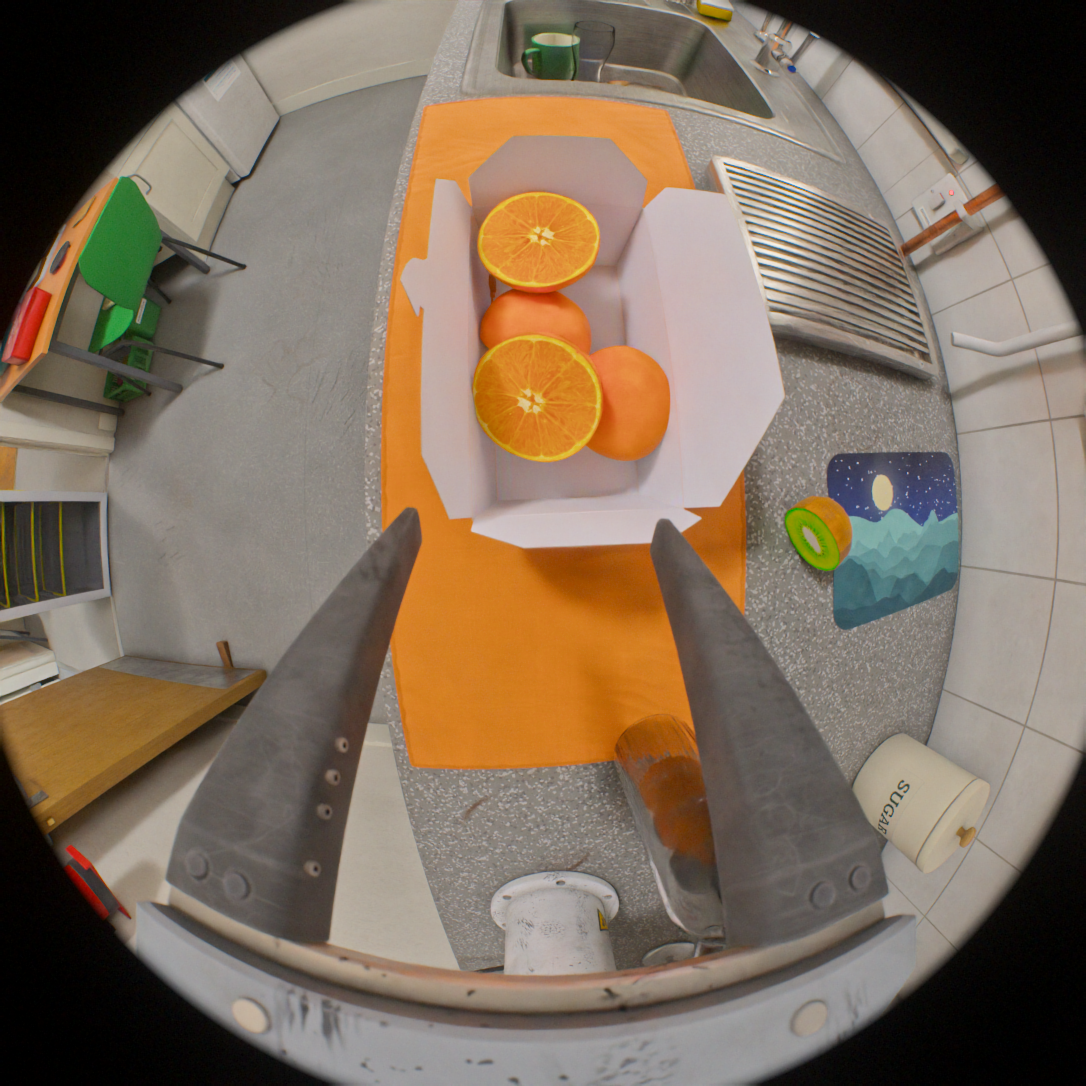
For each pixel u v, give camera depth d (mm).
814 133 247
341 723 62
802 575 281
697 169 254
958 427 276
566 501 249
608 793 287
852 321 245
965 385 251
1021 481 194
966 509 279
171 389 1030
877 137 199
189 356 937
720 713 68
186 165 613
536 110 242
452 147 244
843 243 240
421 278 142
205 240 990
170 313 1054
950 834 162
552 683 278
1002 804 155
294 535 1153
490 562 271
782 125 247
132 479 1099
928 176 166
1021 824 116
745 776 55
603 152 157
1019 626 196
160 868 360
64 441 761
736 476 171
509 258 194
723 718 66
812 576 282
